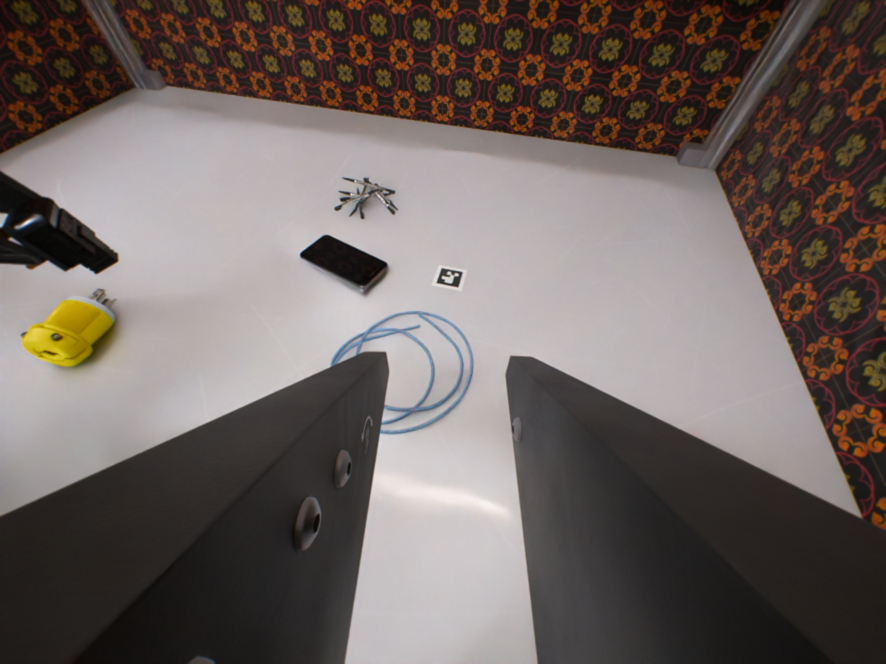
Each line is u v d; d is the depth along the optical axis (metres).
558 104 0.796
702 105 0.737
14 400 0.421
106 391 0.432
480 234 0.633
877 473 0.365
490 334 0.500
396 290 0.545
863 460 0.380
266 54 0.858
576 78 0.751
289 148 0.796
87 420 0.409
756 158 0.658
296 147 0.800
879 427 0.372
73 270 0.551
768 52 0.625
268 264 0.572
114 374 0.446
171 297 0.524
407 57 0.794
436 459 0.394
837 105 0.507
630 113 0.778
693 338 0.506
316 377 0.071
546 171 0.768
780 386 0.463
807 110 0.560
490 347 0.487
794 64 0.610
